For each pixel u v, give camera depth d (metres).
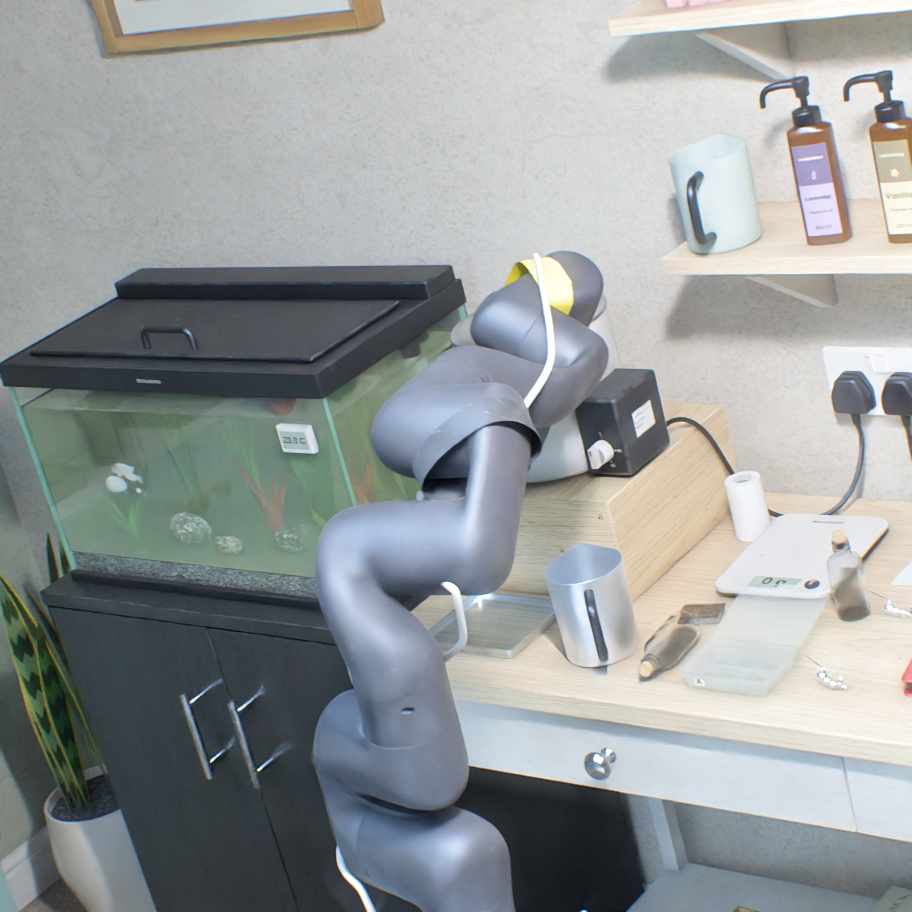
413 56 2.845
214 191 3.179
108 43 3.128
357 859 2.064
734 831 3.129
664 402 2.853
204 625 2.993
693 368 2.799
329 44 2.922
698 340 2.774
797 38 2.497
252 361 2.806
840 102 2.501
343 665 2.857
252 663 2.971
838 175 2.386
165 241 3.291
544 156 2.790
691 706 2.345
